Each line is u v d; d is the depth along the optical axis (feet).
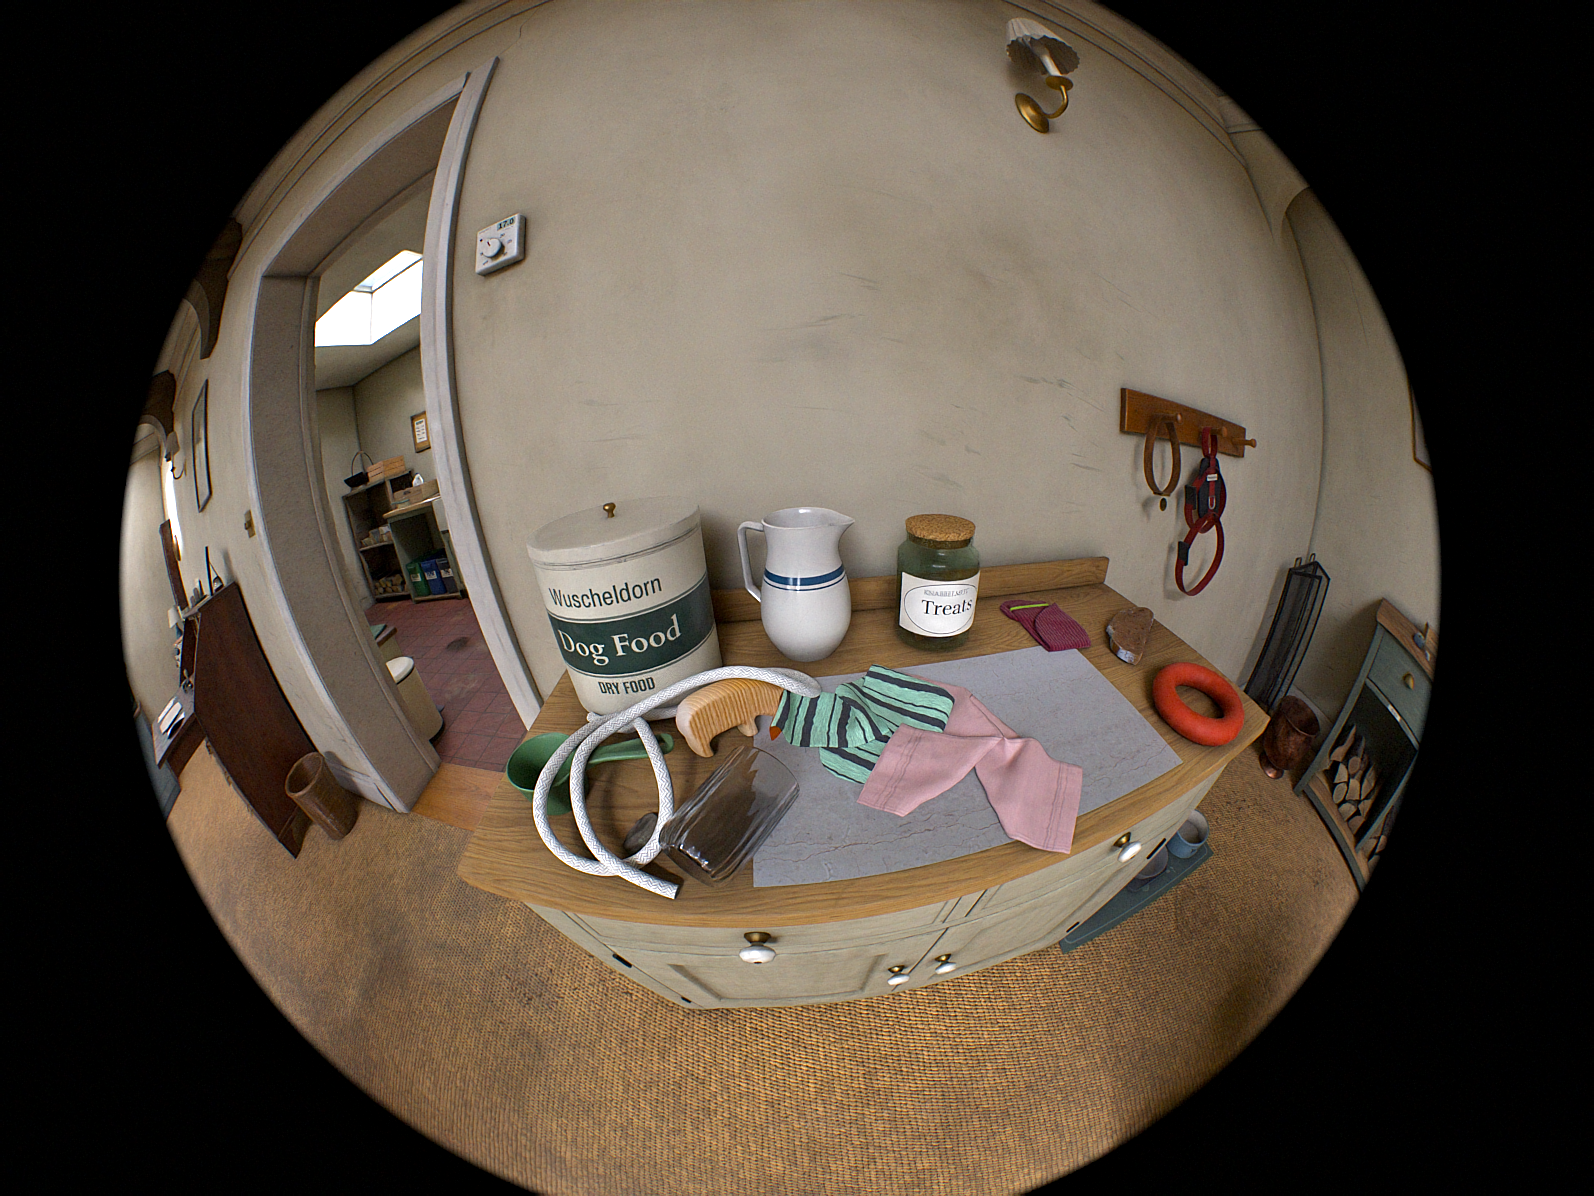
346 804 2.631
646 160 1.171
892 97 1.001
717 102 1.024
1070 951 1.747
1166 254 1.235
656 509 1.436
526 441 1.721
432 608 8.934
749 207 1.339
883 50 0.790
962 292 1.523
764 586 1.621
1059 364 1.653
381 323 5.608
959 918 1.037
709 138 1.141
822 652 1.639
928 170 1.231
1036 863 0.741
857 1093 1.098
